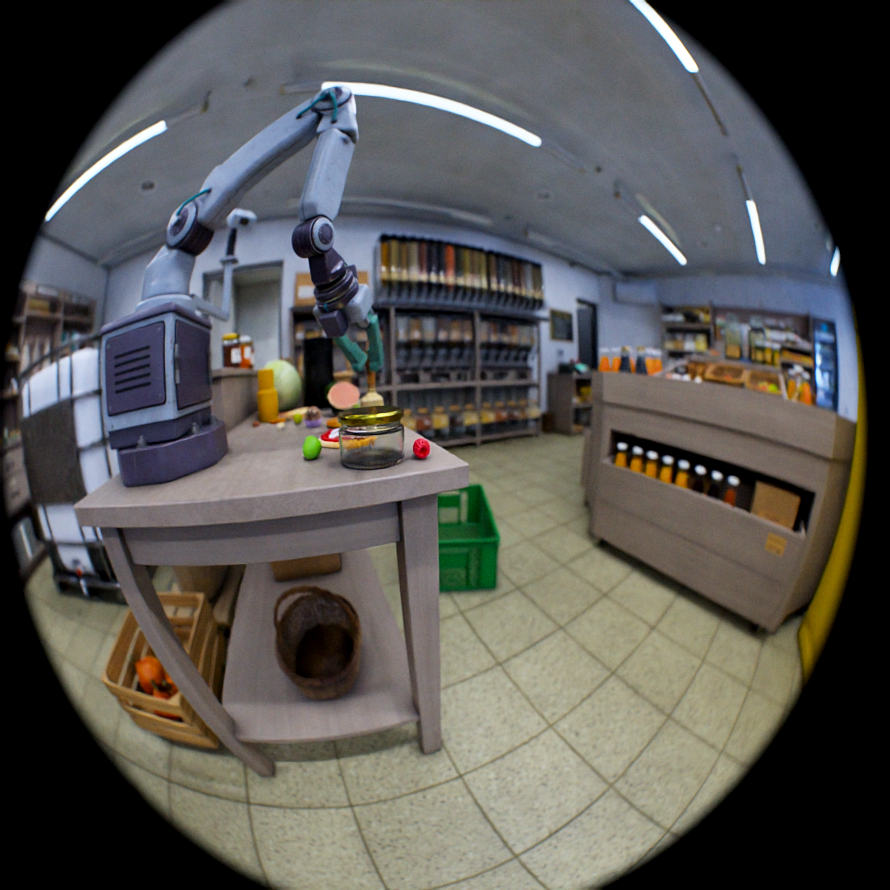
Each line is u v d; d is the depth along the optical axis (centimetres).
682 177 119.8
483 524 159.1
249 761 30.5
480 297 332.4
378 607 80.8
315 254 32.5
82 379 50.4
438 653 43.3
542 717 58.1
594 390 167.0
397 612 109.5
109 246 112.0
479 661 83.9
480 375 375.8
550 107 110.6
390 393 315.9
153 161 70.1
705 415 82.9
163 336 24.7
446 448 353.8
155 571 98.1
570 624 93.5
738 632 48.1
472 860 17.1
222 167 25.1
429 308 304.9
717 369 92.0
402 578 40.7
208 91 49.0
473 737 55.5
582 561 131.4
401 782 41.5
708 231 173.2
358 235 289.0
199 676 29.5
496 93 107.9
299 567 90.2
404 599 41.4
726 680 34.3
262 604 74.6
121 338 20.7
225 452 40.5
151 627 22.3
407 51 73.6
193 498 23.7
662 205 177.7
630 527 116.8
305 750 46.1
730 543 63.3
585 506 189.2
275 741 33.6
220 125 84.5
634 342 436.4
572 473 253.7
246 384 80.0
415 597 39.3
